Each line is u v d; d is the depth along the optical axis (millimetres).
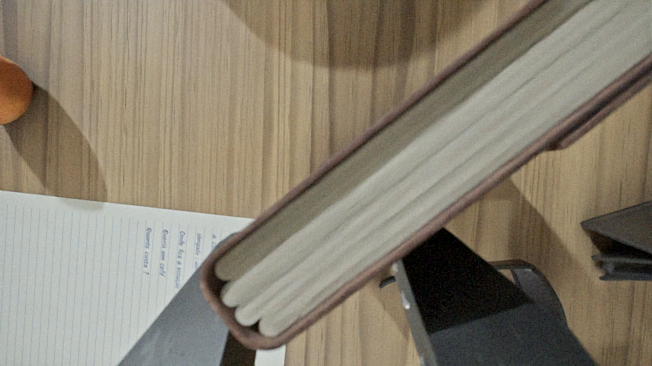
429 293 85
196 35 266
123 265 277
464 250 97
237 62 266
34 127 275
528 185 260
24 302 282
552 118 66
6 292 282
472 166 68
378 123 65
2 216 279
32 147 276
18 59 273
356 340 272
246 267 71
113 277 278
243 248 70
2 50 274
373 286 269
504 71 66
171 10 266
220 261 71
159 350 85
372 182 69
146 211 274
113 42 269
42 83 273
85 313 280
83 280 279
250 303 71
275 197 269
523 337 71
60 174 276
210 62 267
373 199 69
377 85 262
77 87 272
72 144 275
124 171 274
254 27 264
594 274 261
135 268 276
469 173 68
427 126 67
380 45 260
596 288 261
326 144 265
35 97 274
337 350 273
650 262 205
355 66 262
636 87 63
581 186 258
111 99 271
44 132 275
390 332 270
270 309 71
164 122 270
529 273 240
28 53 273
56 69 272
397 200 69
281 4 262
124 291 278
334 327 272
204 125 269
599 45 65
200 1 265
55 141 275
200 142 270
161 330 91
